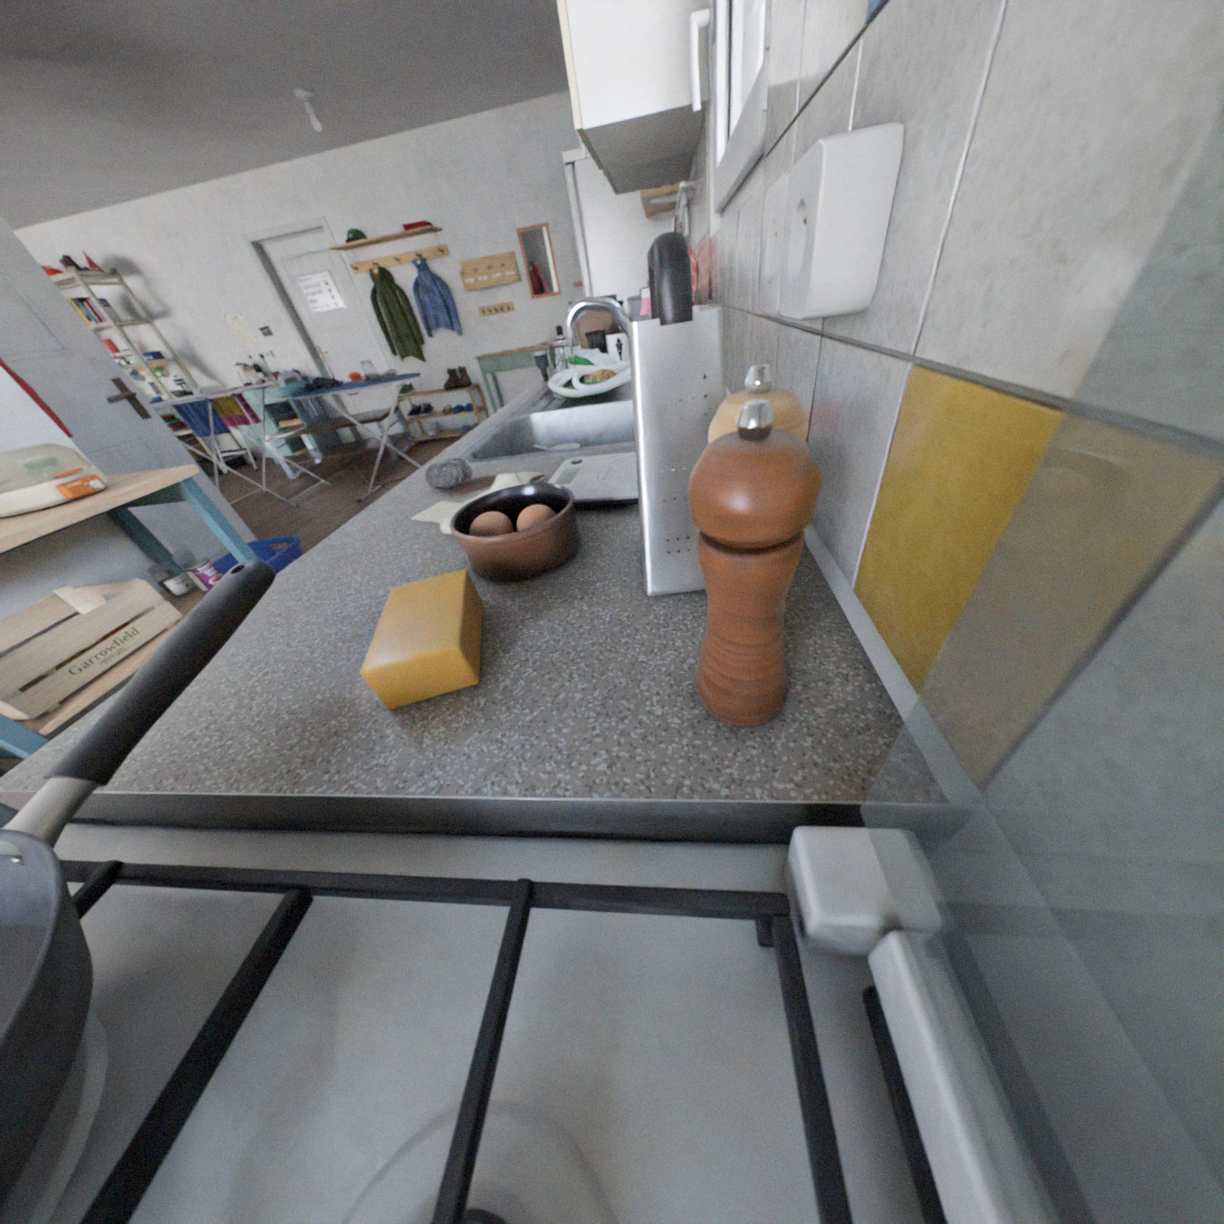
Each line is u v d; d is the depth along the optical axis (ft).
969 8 0.506
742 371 2.254
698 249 4.604
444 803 0.744
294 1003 0.626
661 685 0.870
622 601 1.127
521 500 1.516
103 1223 0.421
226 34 7.005
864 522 0.879
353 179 12.166
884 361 0.758
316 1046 0.584
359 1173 0.490
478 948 0.650
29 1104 0.438
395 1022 0.593
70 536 4.297
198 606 0.882
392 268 13.434
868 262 0.747
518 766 0.762
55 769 0.666
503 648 1.038
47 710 3.357
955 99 0.539
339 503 11.482
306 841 0.830
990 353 0.505
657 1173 0.462
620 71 3.075
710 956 0.604
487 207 12.319
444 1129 0.500
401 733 0.863
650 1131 0.485
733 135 2.315
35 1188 0.505
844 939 0.525
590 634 1.035
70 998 0.500
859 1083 0.492
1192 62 0.300
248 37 7.152
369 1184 0.481
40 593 4.074
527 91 10.468
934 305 0.605
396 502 2.049
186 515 7.324
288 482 14.109
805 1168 0.451
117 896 0.793
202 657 0.833
